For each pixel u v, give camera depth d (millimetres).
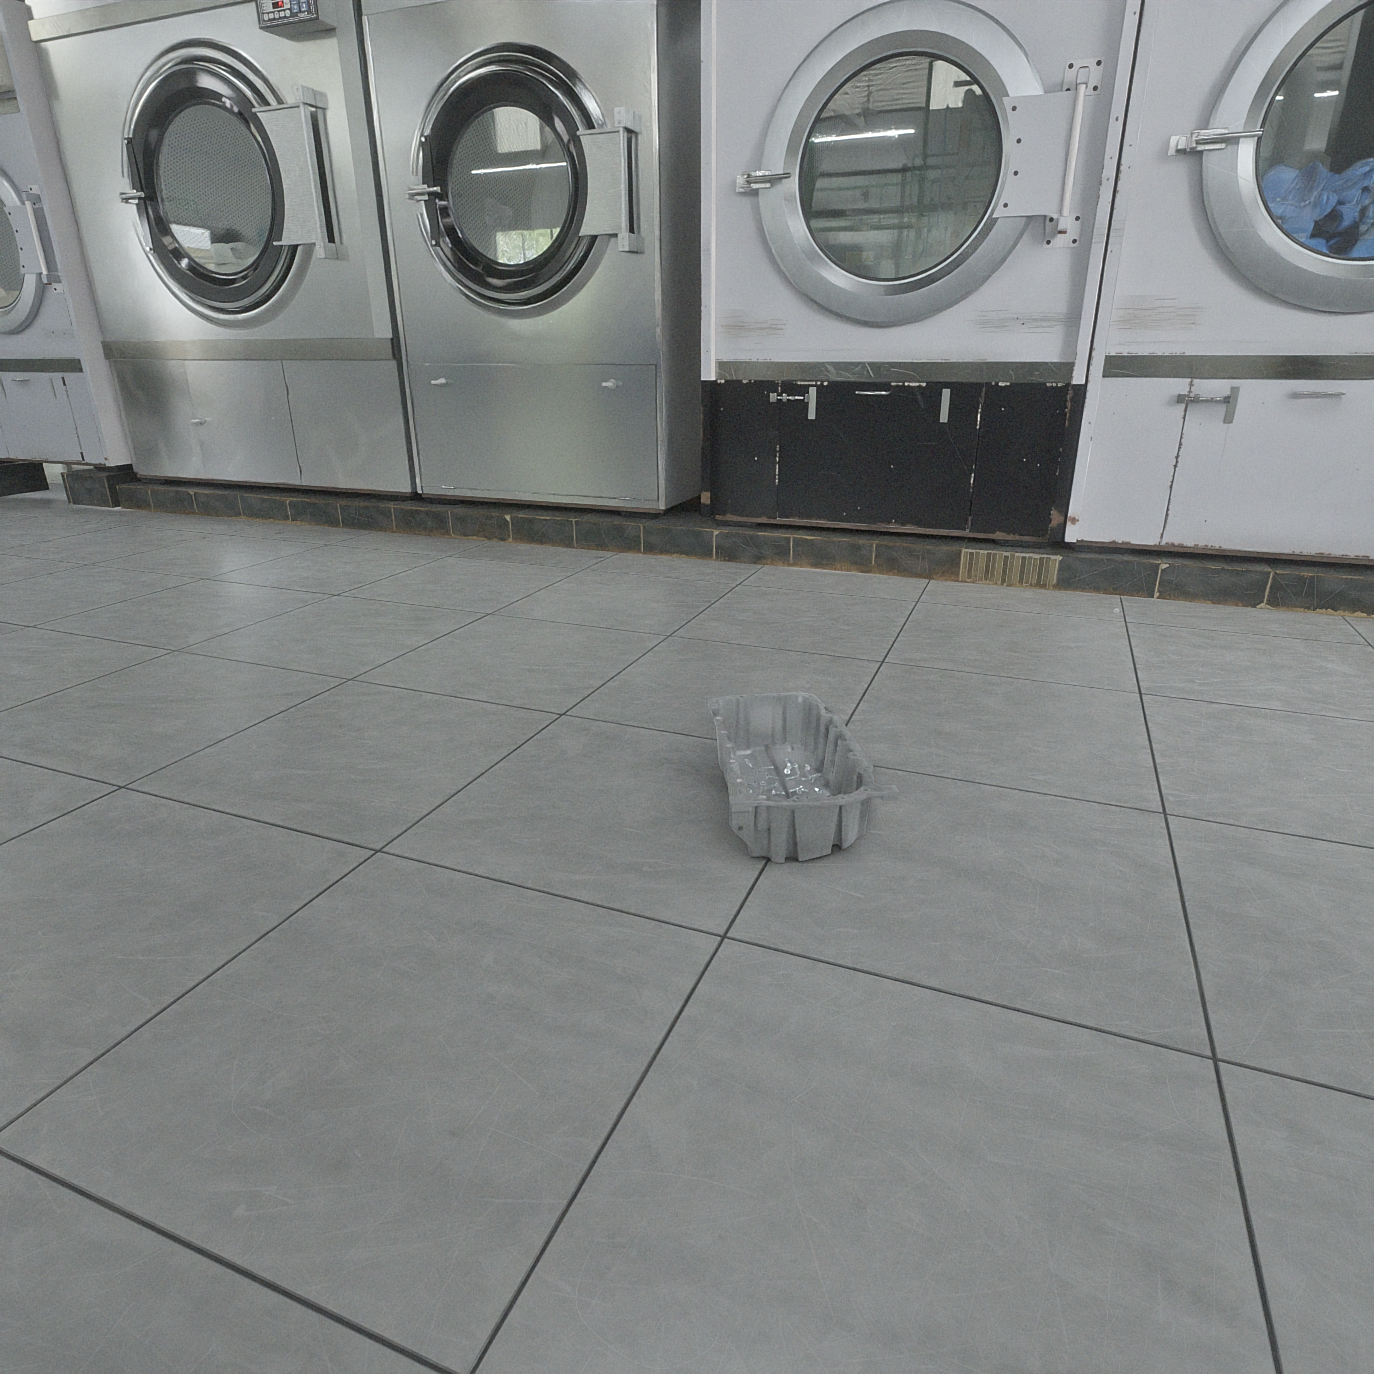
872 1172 866
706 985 1119
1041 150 2502
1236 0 2281
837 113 3421
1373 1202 832
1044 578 2881
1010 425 2823
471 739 1821
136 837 1466
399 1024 1058
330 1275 773
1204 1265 777
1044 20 2443
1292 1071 982
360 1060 1005
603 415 3371
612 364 3289
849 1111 934
